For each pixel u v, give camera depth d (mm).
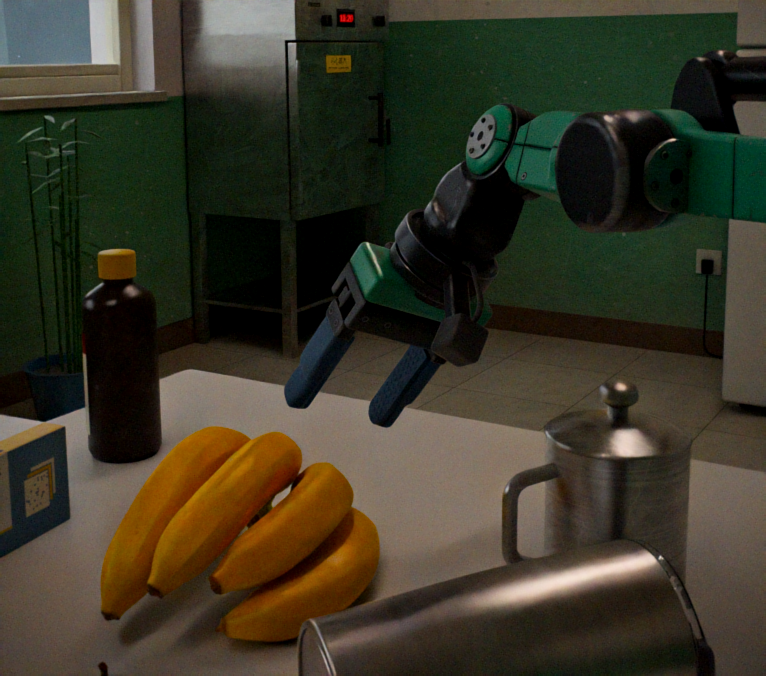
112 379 883
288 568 624
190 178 4069
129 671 594
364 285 579
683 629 506
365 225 4601
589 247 4098
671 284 3956
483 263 584
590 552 537
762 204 414
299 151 3805
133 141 3840
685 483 639
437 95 4340
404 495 827
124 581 611
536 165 514
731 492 826
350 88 4049
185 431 972
